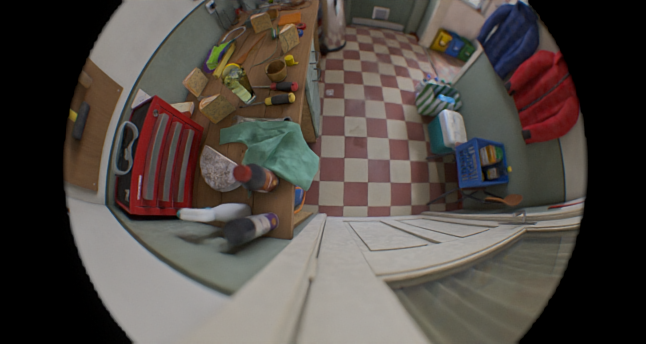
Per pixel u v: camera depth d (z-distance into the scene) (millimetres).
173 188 368
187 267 147
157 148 278
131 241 114
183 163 389
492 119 786
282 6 713
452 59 1671
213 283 136
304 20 644
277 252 314
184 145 397
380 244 462
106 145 158
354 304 152
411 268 244
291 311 119
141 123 249
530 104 326
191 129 445
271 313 101
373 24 1745
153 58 281
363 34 1747
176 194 364
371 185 1325
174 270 122
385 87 1528
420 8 1224
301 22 640
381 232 655
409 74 1572
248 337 62
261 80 550
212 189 466
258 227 306
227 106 486
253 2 834
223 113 501
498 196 684
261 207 451
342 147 1401
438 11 1007
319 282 215
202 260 188
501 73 511
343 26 1338
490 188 832
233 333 60
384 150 1384
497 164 748
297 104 518
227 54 577
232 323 72
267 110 518
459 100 1147
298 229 608
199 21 437
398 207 1277
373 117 1454
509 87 462
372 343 78
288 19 647
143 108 263
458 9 929
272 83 514
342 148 1399
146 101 256
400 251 358
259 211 449
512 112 554
